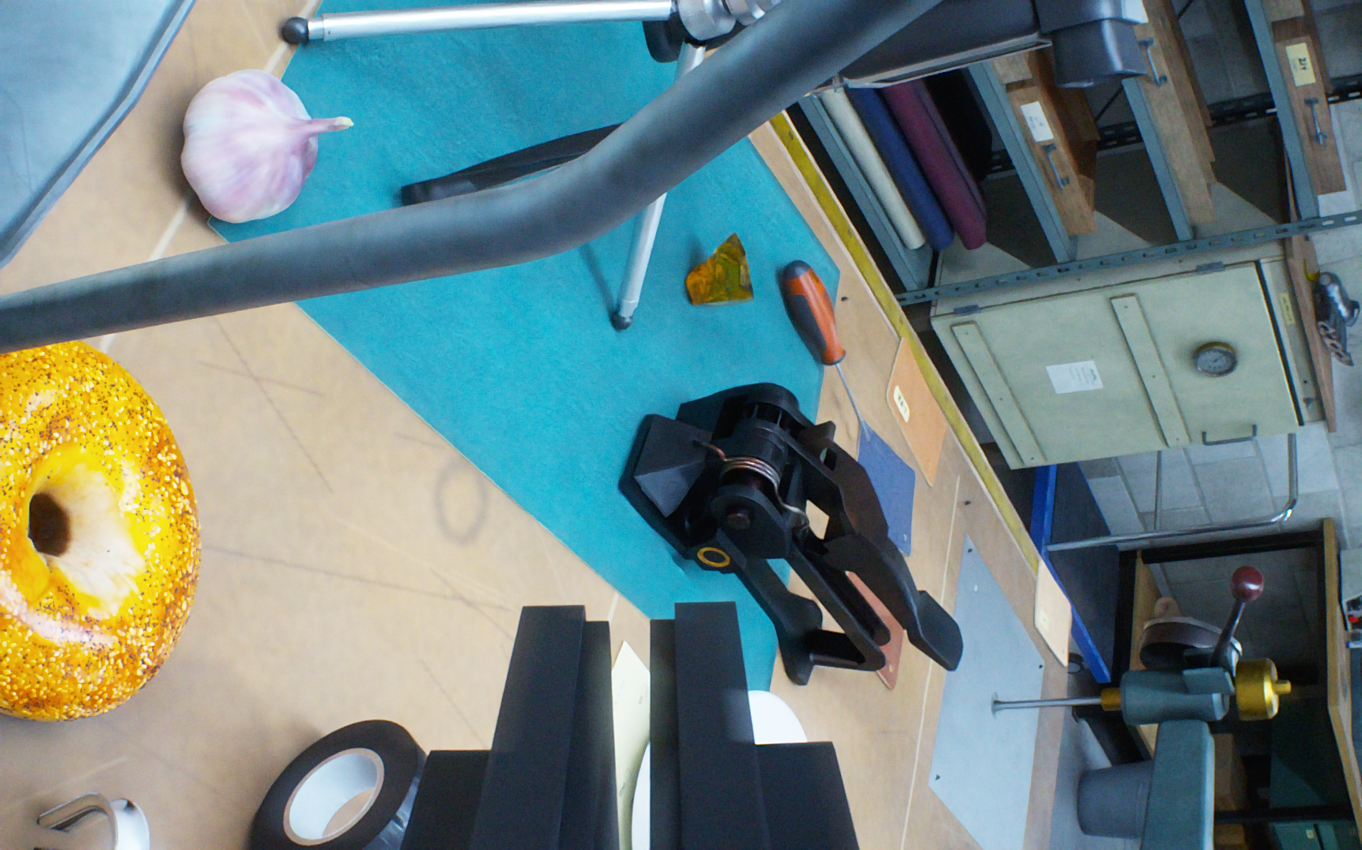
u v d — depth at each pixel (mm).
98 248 456
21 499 370
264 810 482
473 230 119
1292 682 4892
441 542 593
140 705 448
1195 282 2893
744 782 84
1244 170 2986
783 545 721
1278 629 4752
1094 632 3967
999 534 1219
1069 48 502
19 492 369
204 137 471
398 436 579
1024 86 2701
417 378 592
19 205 110
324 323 548
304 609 520
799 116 3037
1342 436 3845
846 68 545
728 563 734
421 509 585
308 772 489
